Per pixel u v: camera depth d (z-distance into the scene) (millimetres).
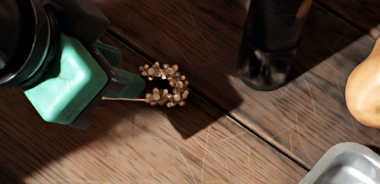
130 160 695
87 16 549
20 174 679
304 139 721
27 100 720
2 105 715
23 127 704
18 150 691
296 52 775
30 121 708
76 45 548
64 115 543
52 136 701
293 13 651
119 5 789
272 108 737
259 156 708
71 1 549
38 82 542
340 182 696
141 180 685
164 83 742
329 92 752
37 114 712
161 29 776
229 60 763
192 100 734
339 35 791
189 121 722
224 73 754
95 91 545
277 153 711
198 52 765
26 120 708
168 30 777
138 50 763
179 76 738
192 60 759
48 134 702
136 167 692
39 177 679
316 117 735
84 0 567
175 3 796
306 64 768
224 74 753
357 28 803
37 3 521
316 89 753
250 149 711
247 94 743
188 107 730
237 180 693
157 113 723
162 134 712
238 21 790
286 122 730
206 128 719
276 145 717
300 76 759
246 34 702
